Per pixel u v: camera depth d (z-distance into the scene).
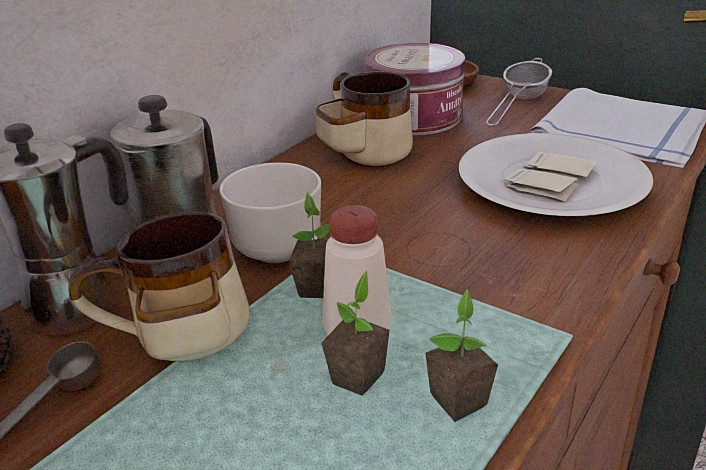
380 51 1.030
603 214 0.781
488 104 1.078
